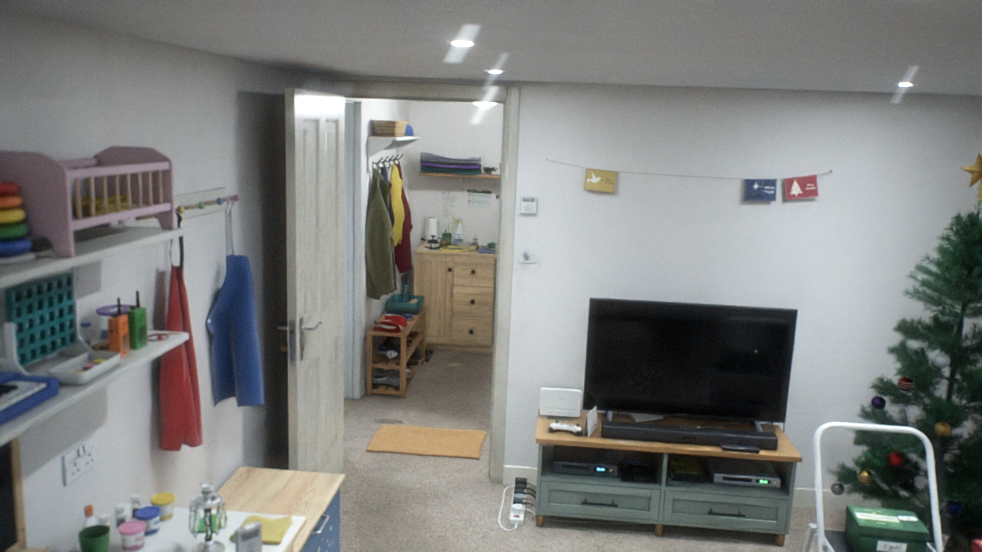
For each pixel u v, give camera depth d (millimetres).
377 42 2224
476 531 3707
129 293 2382
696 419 3973
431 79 3863
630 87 3788
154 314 2539
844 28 1590
